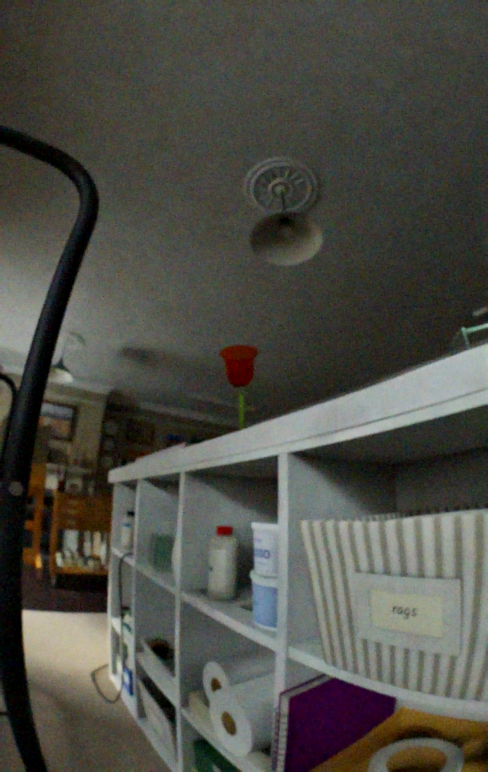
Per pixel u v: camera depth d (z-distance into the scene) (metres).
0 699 0.590
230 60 0.929
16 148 0.335
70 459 4.015
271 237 1.531
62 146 1.250
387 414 0.326
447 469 0.506
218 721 0.379
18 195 1.486
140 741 0.603
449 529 0.218
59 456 3.938
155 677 0.655
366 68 0.905
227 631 0.652
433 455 0.507
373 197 1.582
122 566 1.165
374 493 0.541
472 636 0.179
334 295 2.492
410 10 0.581
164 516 0.998
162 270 2.251
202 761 0.430
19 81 0.843
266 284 2.402
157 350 3.463
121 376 4.170
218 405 5.263
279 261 1.598
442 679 0.186
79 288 2.403
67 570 2.238
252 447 0.519
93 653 1.173
